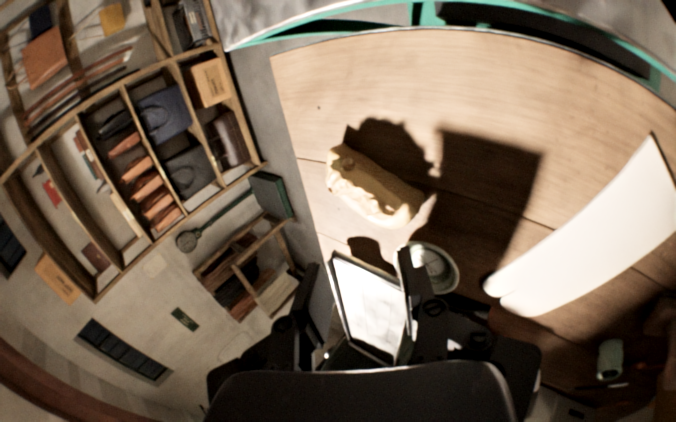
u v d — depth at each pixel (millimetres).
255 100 1628
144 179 1317
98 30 700
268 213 2613
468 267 258
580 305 152
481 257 236
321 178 345
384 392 53
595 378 147
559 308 178
